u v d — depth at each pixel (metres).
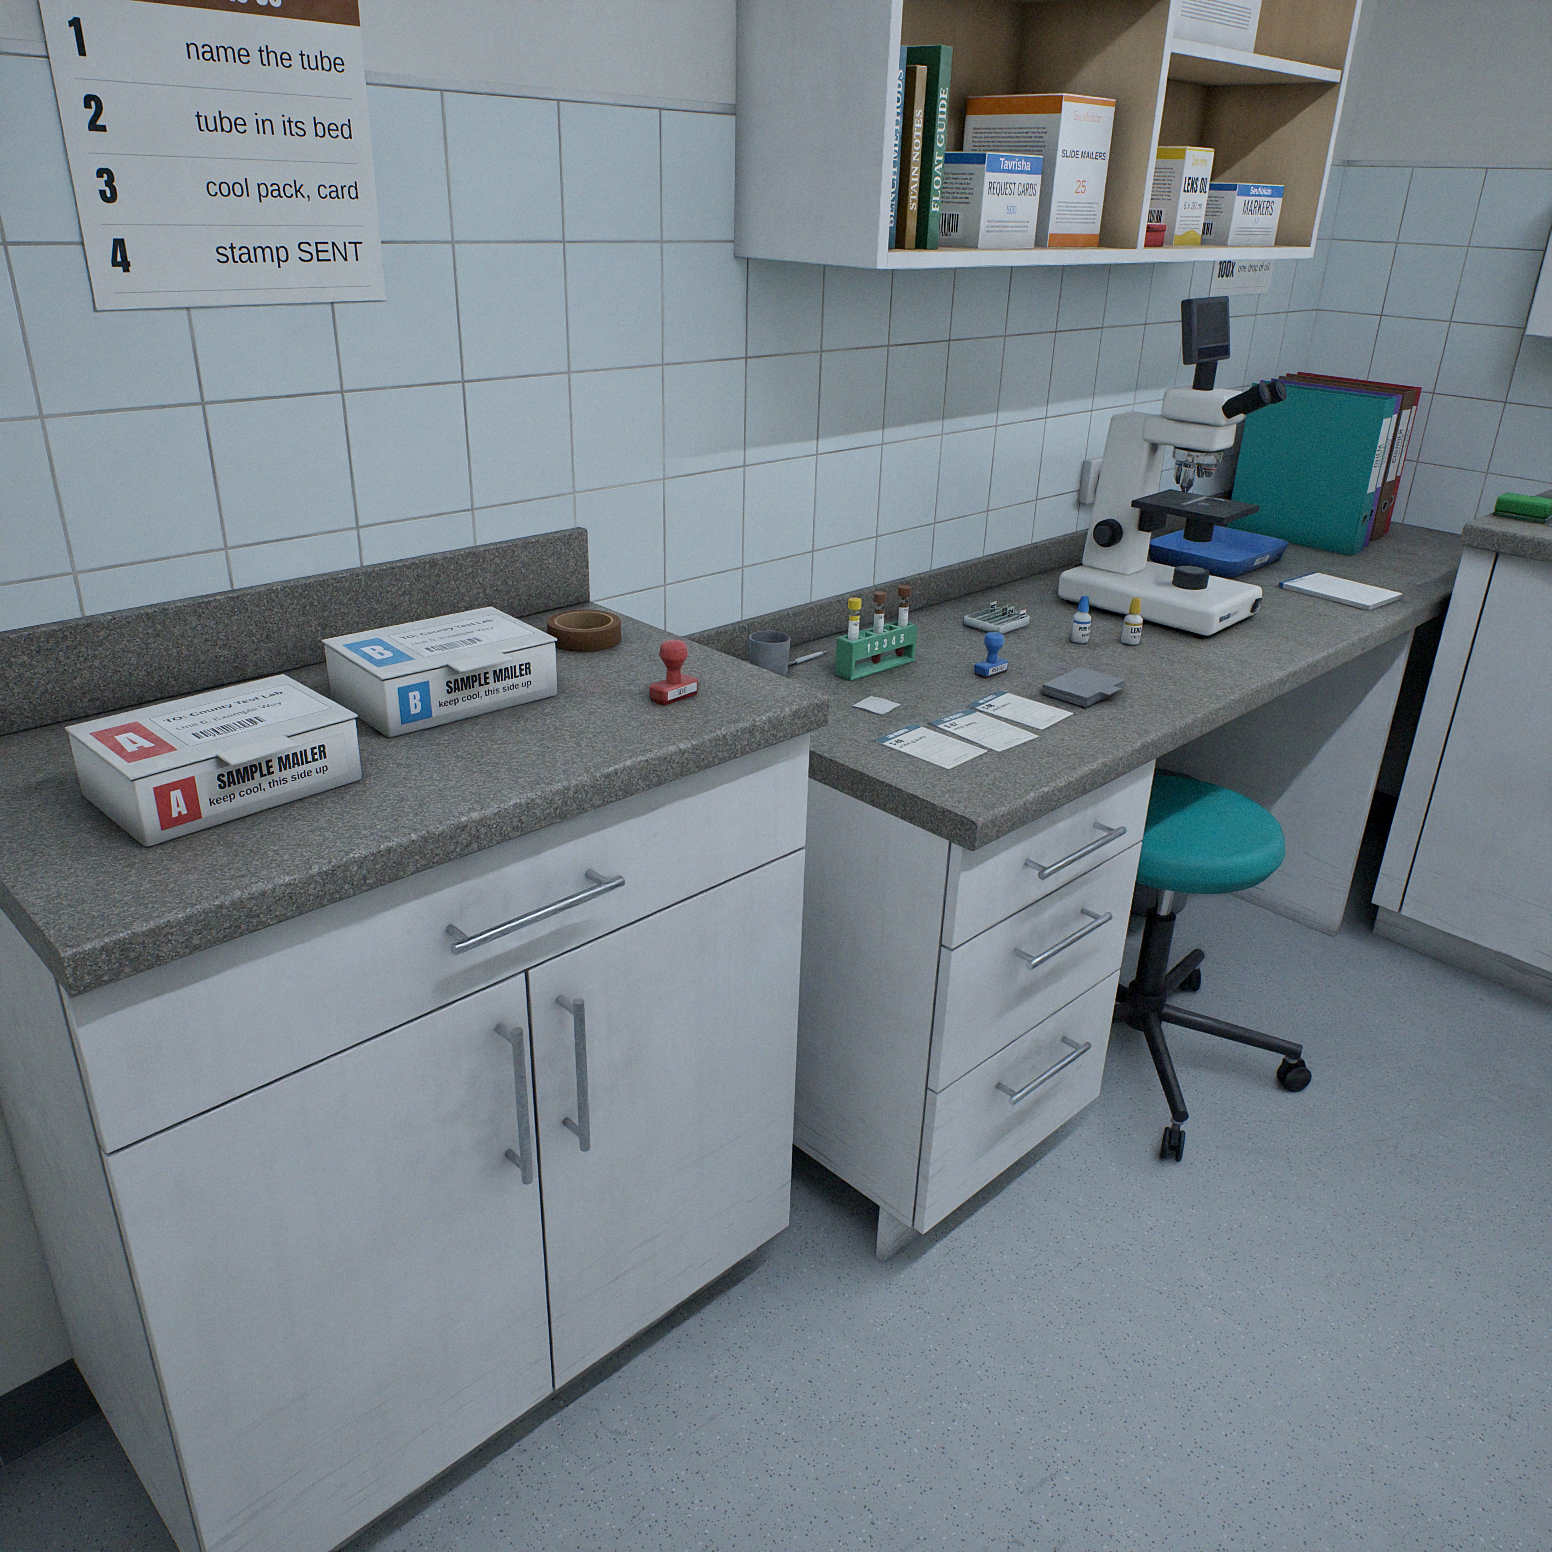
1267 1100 2.223
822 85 1.533
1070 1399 1.658
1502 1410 1.664
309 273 1.329
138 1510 1.481
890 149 1.504
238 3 1.203
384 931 1.134
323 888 1.047
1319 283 2.933
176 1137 1.053
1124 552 2.243
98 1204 1.098
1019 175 1.754
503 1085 1.300
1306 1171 2.063
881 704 1.800
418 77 1.345
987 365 2.175
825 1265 1.851
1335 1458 1.592
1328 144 2.238
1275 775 2.718
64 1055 1.016
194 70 1.196
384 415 1.441
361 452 1.436
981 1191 1.998
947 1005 1.613
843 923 1.708
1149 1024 2.225
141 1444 1.323
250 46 1.222
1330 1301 1.820
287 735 1.116
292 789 1.137
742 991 1.533
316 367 1.369
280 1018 1.087
